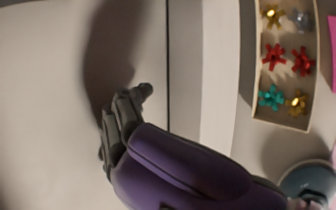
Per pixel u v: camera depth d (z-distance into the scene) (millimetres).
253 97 322
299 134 292
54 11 117
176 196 80
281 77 297
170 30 206
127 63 183
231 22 219
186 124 221
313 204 59
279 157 329
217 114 230
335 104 227
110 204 197
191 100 208
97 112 168
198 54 189
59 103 139
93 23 146
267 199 67
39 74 121
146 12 185
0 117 99
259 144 358
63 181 150
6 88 101
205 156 79
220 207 70
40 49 117
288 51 275
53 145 139
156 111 227
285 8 253
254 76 339
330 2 178
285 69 288
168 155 80
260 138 355
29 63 113
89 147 168
